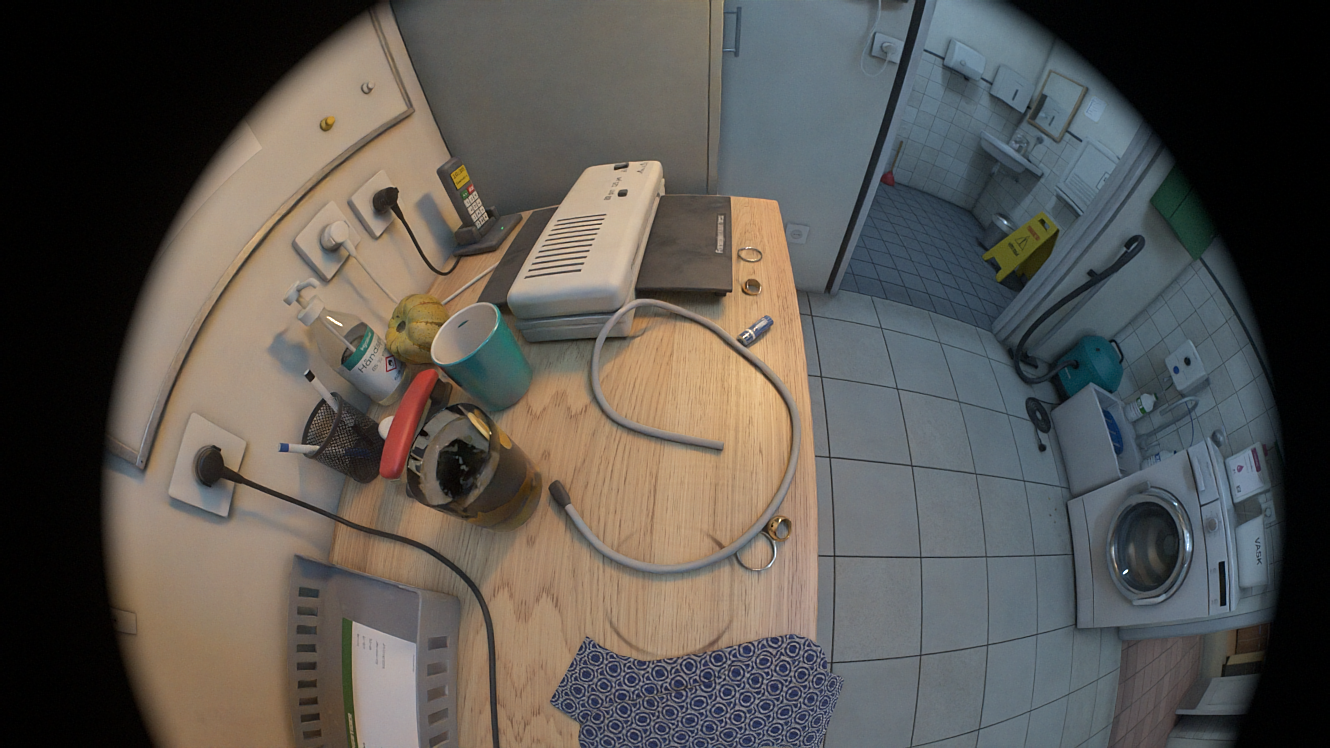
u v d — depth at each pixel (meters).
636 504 0.313
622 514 0.311
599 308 0.312
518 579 0.295
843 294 1.339
